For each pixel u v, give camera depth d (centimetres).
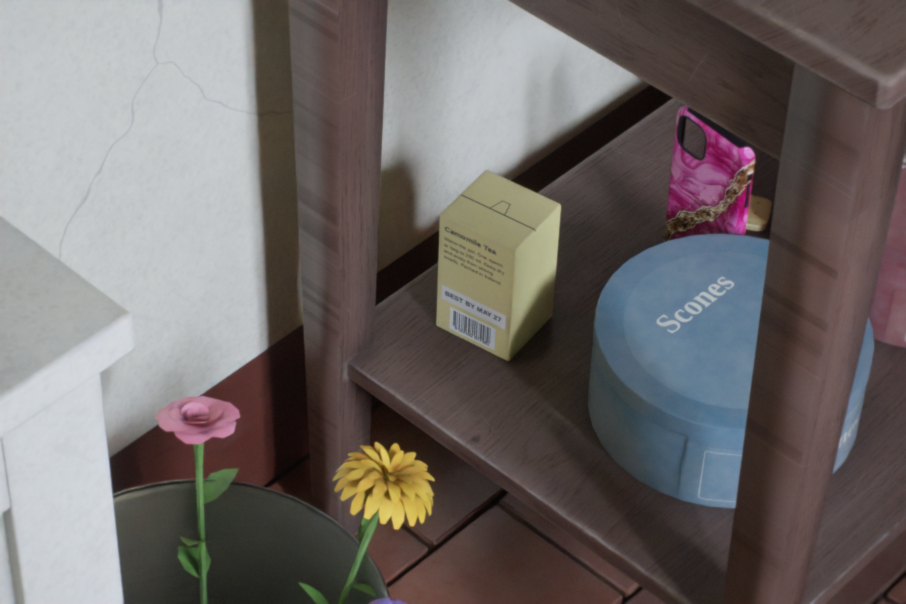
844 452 187.7
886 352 197.7
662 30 149.7
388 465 171.0
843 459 188.3
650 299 188.8
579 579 208.5
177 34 175.1
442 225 190.7
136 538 180.7
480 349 196.6
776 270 151.0
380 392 194.0
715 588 179.6
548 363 195.7
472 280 192.4
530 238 188.9
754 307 188.6
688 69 149.8
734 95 148.1
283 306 203.1
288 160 193.2
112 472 196.5
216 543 182.4
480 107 210.5
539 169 223.4
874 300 196.1
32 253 106.5
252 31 181.5
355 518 209.7
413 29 197.1
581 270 203.6
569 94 220.7
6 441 103.8
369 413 202.1
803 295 150.4
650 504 185.4
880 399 193.9
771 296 152.6
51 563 110.9
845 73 134.7
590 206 209.3
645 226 207.7
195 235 188.9
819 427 158.2
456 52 203.4
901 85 134.1
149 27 172.4
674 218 202.0
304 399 212.9
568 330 198.5
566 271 203.5
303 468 216.6
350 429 201.1
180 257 188.9
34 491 107.2
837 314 150.5
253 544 181.9
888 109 140.5
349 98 176.4
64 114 170.2
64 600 113.2
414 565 210.2
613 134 230.4
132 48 172.2
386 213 207.8
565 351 196.8
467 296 193.9
